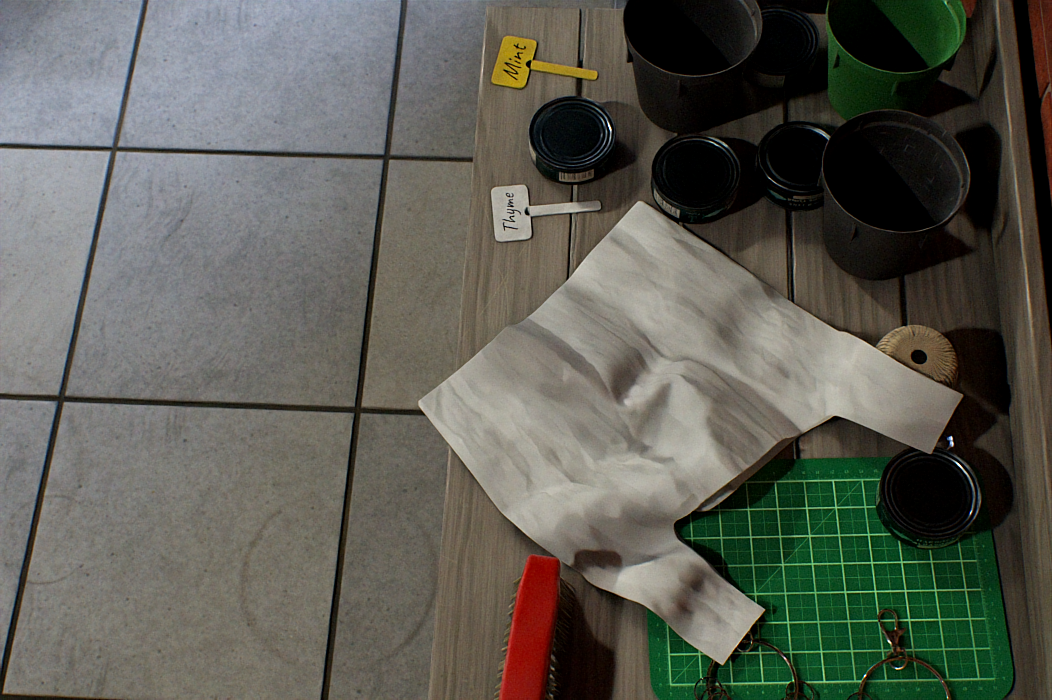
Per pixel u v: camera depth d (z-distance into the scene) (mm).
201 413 2269
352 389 2279
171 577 2154
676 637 1278
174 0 2627
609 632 1284
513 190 1484
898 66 1536
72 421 2269
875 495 1324
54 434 2267
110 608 2136
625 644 1279
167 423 2263
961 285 1424
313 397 2275
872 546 1309
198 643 2109
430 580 2141
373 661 2090
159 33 2595
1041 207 1408
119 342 2327
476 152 1508
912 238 1327
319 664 2090
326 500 2200
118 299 2361
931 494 1297
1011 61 1429
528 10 1586
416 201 2426
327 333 2324
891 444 1354
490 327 1419
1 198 2452
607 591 1300
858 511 1323
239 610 2129
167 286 2369
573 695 1261
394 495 2200
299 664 2091
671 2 1485
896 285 1426
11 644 2123
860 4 1483
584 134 1478
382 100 2518
